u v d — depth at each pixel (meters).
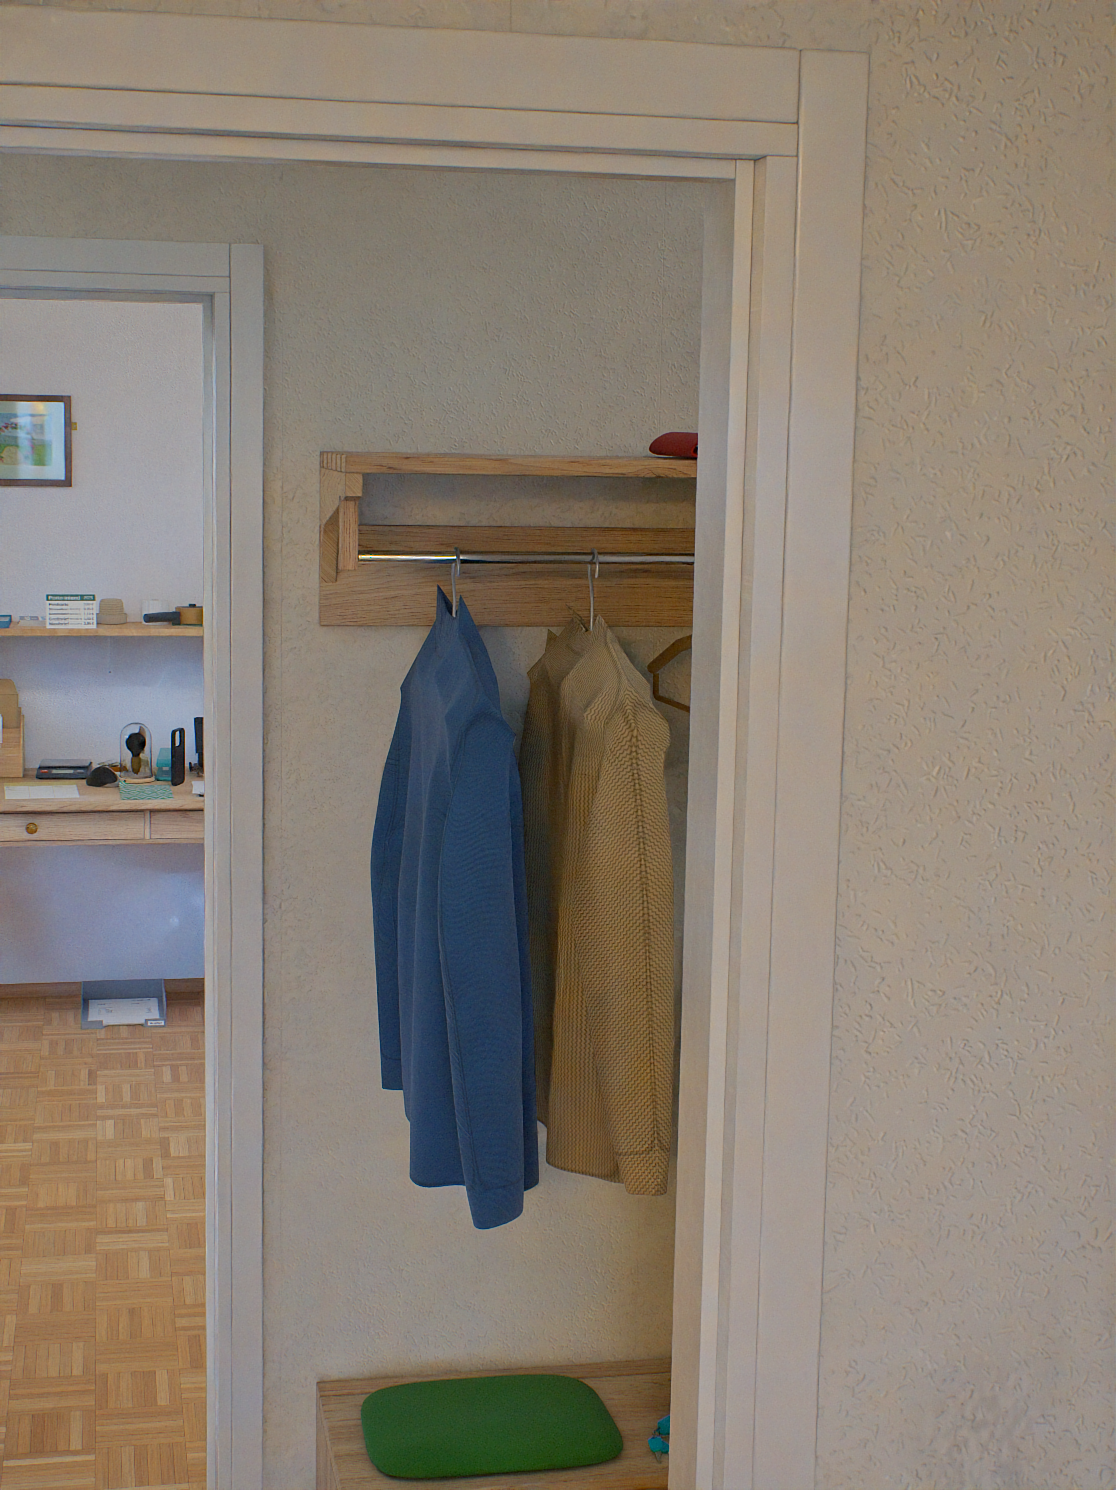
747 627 1.417
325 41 1.303
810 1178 1.472
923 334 1.416
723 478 1.425
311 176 2.996
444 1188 3.243
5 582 6.913
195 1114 5.934
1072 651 1.468
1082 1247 1.534
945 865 1.472
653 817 2.662
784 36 1.370
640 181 3.087
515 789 2.695
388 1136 3.214
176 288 2.970
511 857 2.636
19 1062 6.376
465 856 2.592
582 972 2.702
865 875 1.461
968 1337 1.526
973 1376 1.531
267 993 3.147
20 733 6.910
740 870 1.438
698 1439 1.511
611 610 3.147
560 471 2.783
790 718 1.422
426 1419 3.039
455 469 2.756
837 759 1.433
